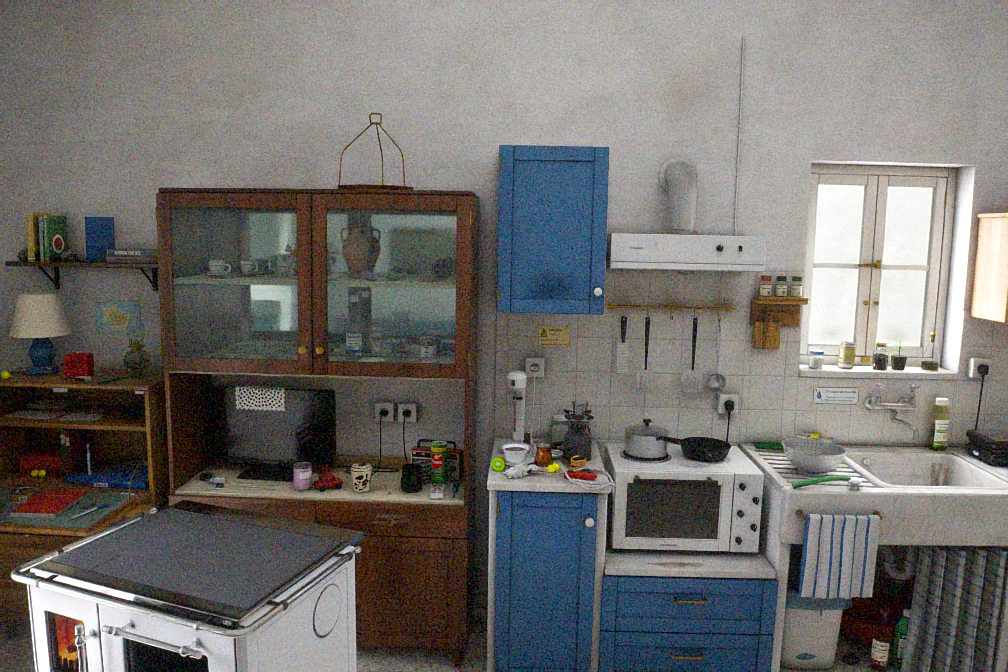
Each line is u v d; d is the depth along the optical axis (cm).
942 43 300.4
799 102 305.7
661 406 323.1
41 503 276.4
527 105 310.0
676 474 277.8
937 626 276.0
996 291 295.1
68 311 328.4
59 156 319.7
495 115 311.0
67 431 310.5
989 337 314.1
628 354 314.6
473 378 304.1
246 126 315.2
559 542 271.1
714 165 310.3
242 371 285.3
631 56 305.9
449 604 294.9
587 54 306.5
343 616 217.4
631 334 319.6
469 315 279.4
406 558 292.8
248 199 276.8
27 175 321.3
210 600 182.2
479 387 325.9
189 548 212.0
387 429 329.8
